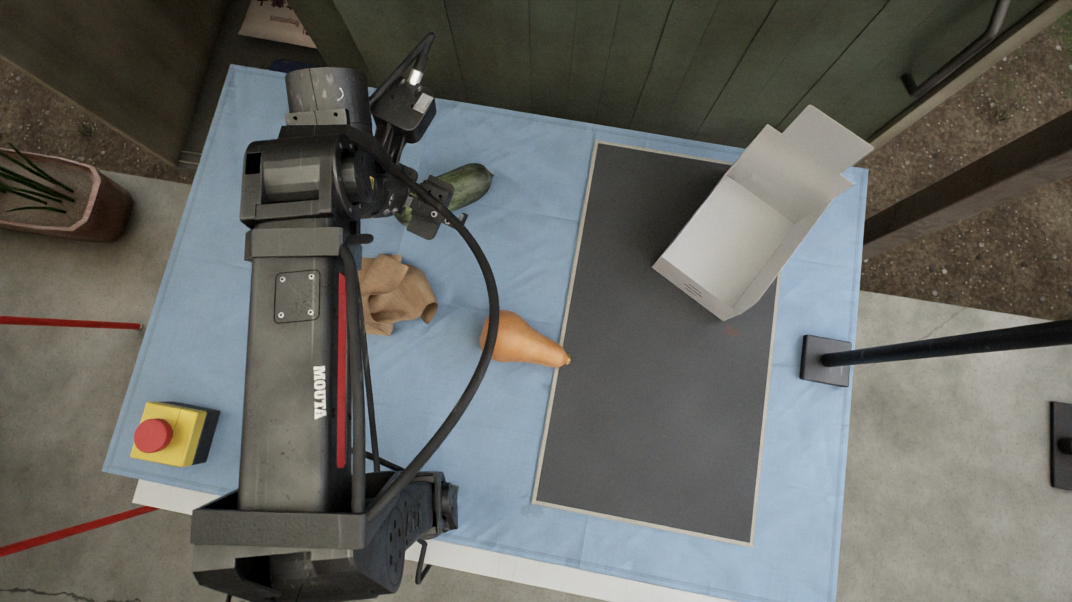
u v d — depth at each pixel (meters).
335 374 0.343
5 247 1.638
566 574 0.719
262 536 0.296
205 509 0.303
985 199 0.777
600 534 0.724
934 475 1.480
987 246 1.952
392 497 0.305
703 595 0.712
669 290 0.781
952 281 1.930
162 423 0.682
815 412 0.750
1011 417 1.506
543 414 0.754
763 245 0.790
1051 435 1.490
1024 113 2.045
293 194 0.370
